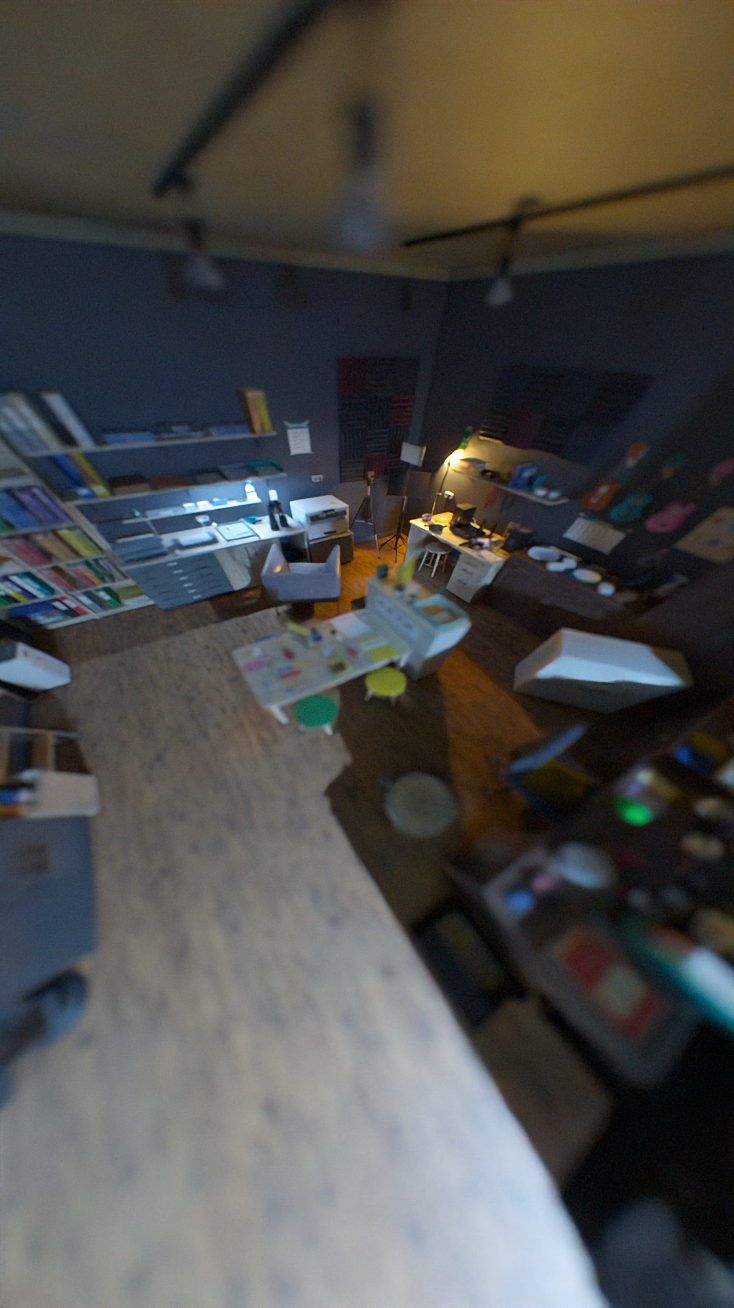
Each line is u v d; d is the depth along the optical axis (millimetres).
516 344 2269
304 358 2386
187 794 1964
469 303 2375
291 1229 1017
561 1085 1225
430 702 2499
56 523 2309
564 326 2009
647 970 974
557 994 1100
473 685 2631
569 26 517
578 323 1949
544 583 2647
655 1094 855
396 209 1281
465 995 1291
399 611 2176
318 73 625
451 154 887
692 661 2037
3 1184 1060
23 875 1314
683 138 789
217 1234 1009
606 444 2143
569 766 1727
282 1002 1362
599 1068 1031
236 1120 1156
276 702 1894
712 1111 774
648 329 1735
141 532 2900
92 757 2121
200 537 2821
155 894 1613
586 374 2033
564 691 2366
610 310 1812
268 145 870
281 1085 1212
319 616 3232
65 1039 1279
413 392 2968
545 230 1473
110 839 1783
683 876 1175
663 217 1282
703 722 1666
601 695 2246
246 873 1684
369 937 1515
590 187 1052
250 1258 984
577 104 687
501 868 1277
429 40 549
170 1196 1052
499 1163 1106
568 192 1092
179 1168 1087
